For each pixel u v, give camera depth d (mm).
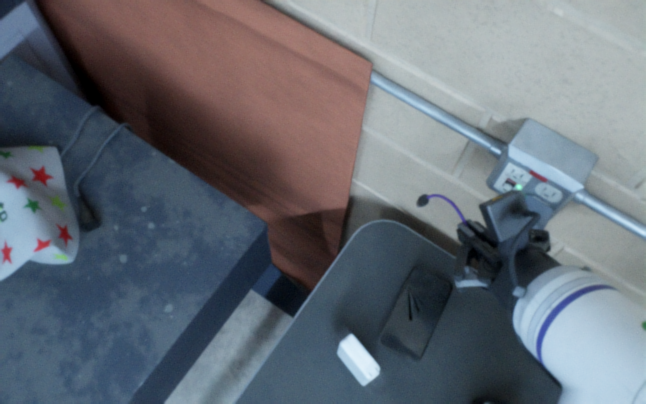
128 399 878
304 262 1736
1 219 918
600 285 527
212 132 1374
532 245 664
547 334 522
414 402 982
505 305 607
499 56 694
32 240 888
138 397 916
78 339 913
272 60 964
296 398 981
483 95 764
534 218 547
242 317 1908
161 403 1050
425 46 757
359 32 815
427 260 1085
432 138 911
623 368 451
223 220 998
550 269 560
